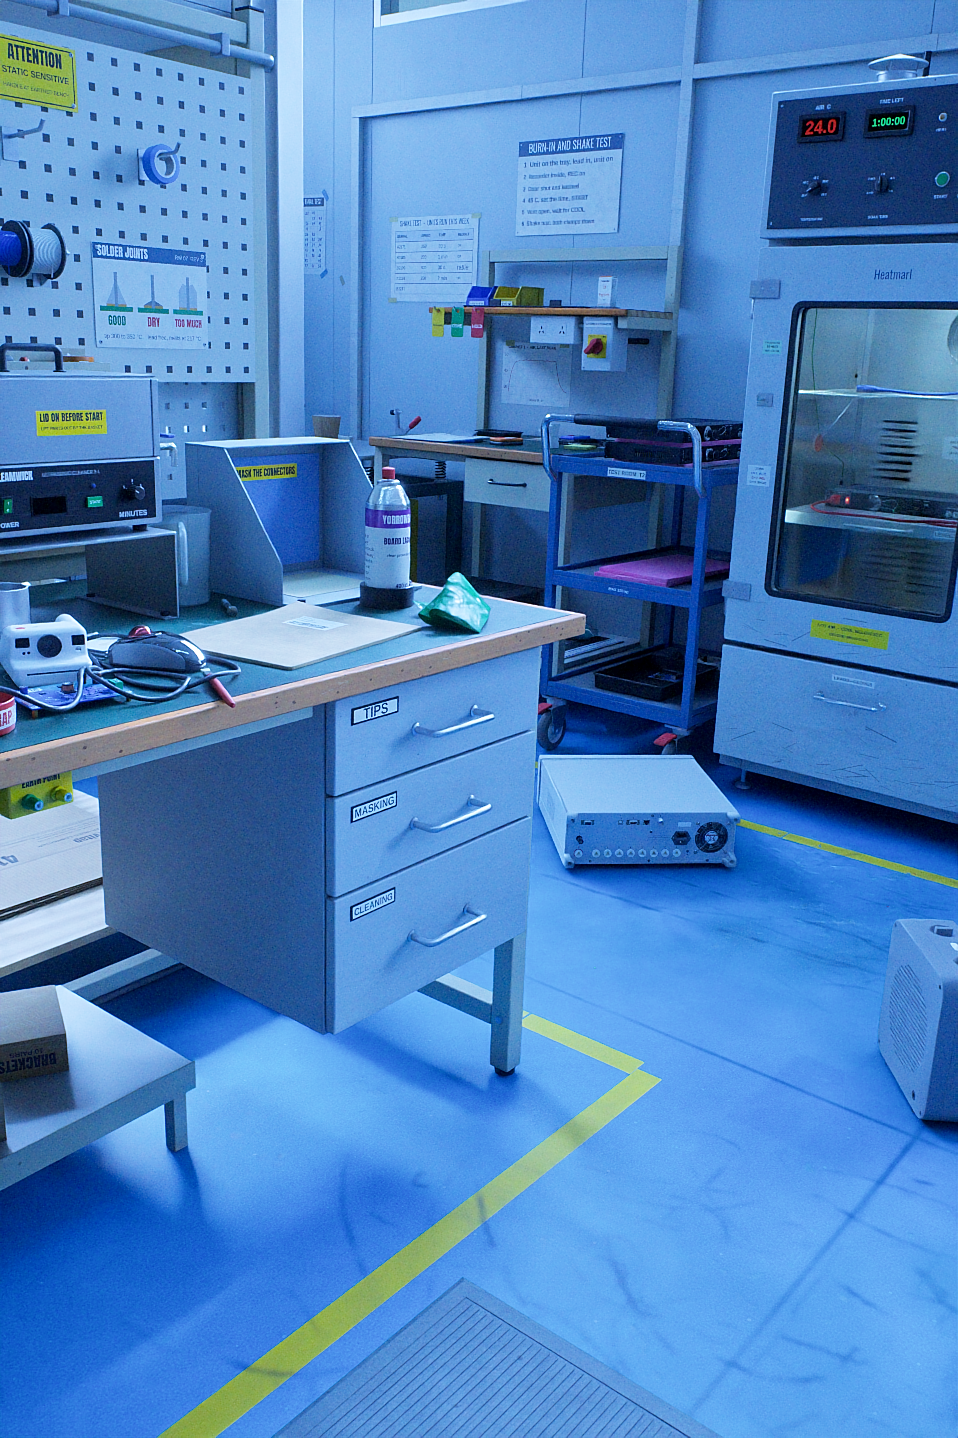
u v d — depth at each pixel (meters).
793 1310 1.579
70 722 1.243
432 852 1.719
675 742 3.448
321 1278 1.606
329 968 1.615
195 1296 1.568
